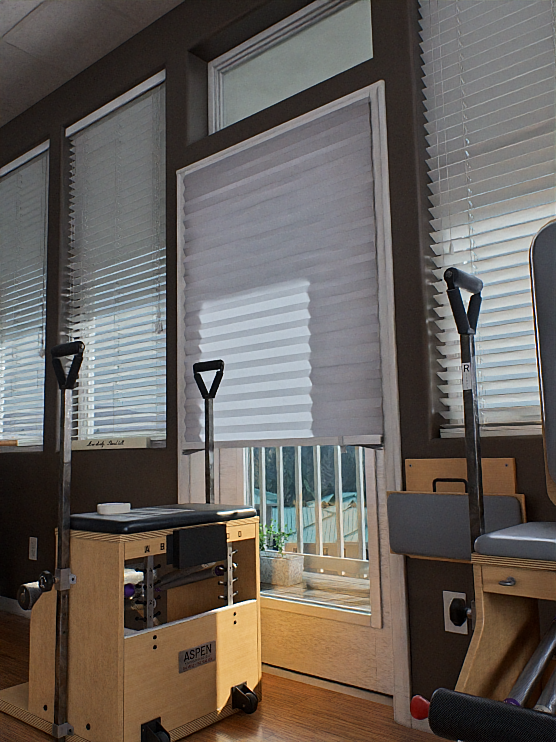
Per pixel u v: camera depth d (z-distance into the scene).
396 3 2.195
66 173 3.556
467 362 1.456
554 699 1.189
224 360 2.566
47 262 3.542
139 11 3.017
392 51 2.190
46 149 3.706
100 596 1.827
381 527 2.245
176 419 2.753
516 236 1.959
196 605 2.369
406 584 1.994
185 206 2.786
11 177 4.007
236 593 2.152
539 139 1.903
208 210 2.692
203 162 2.746
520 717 1.023
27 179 3.930
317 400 2.258
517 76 1.953
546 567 1.254
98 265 3.336
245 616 2.138
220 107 2.957
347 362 2.190
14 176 3.992
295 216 2.382
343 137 2.276
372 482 2.270
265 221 2.473
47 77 3.526
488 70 2.040
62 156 3.549
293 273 2.373
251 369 2.462
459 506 1.814
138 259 3.113
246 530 2.180
